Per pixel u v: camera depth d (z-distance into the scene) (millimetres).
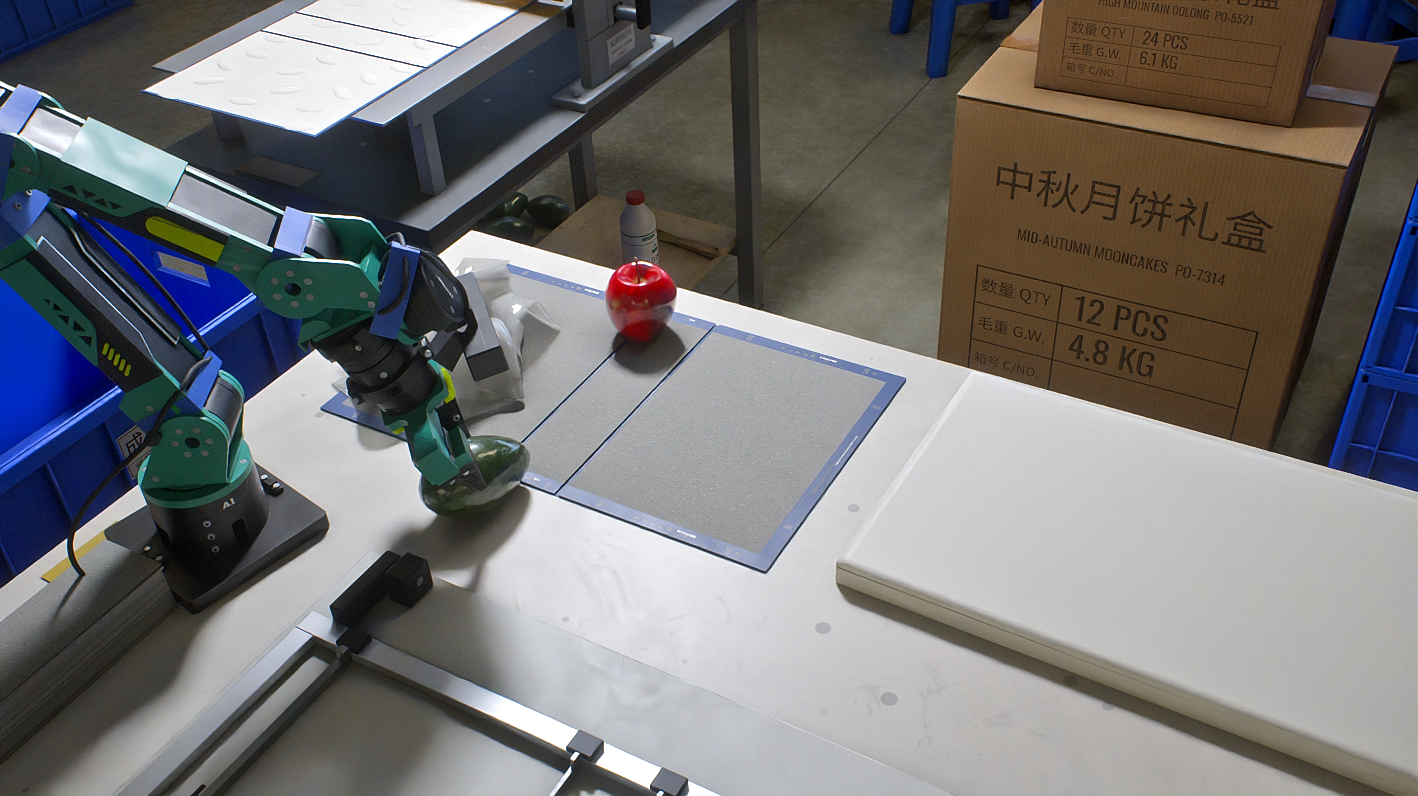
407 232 1787
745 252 2756
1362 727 982
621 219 2523
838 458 1273
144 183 995
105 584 1115
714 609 1132
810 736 1011
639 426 1325
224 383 1153
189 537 1170
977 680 1061
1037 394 1300
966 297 2450
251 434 1347
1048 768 994
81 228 1067
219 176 1926
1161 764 992
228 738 1036
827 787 975
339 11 1992
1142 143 2120
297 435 1343
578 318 1477
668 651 1098
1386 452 2213
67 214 1058
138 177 996
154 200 987
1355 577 1096
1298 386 2572
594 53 2014
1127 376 2374
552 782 989
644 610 1135
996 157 2261
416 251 1055
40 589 1190
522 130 1978
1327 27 2190
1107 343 2356
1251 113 2091
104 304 1052
